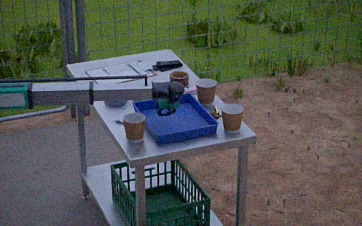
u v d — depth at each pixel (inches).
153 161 137.65
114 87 135.44
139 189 139.67
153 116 149.77
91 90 134.40
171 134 140.25
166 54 176.51
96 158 203.13
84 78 134.75
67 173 196.65
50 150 206.79
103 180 178.91
